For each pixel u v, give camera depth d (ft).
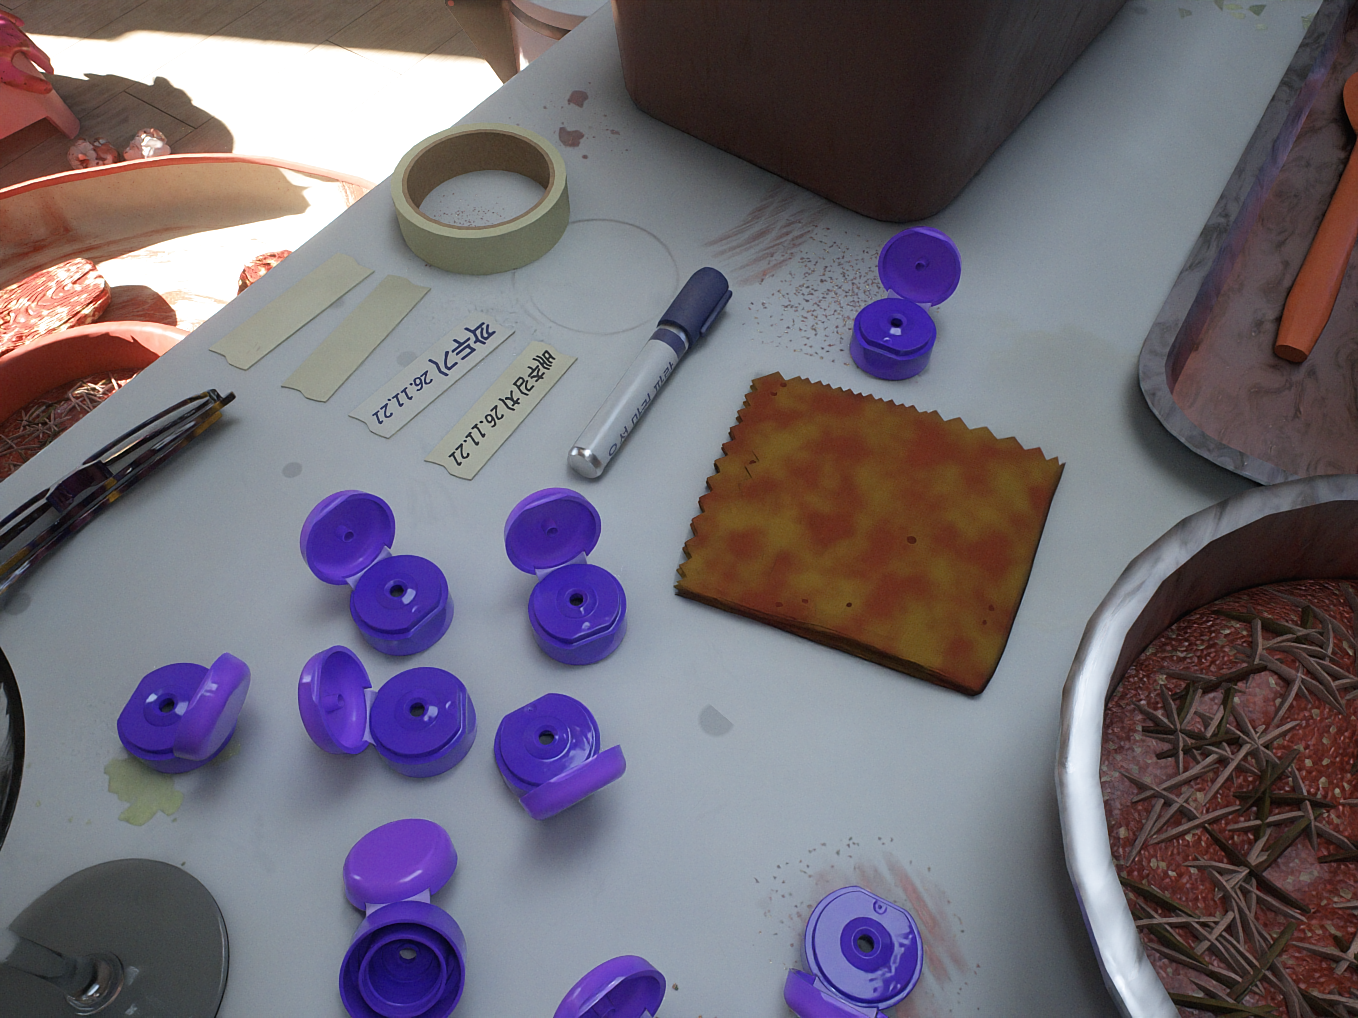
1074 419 1.566
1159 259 1.750
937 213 1.814
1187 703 1.109
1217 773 1.083
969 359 1.631
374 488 1.500
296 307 1.690
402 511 1.479
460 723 1.255
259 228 5.316
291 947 1.163
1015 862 1.211
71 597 1.404
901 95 1.558
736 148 1.856
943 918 1.178
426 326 1.672
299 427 1.561
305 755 1.283
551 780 1.099
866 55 1.540
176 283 5.106
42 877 1.205
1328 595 1.201
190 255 5.211
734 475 1.488
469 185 1.856
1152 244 1.770
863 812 1.243
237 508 1.482
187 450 1.538
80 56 6.136
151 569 1.428
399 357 1.636
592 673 1.342
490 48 4.307
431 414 1.574
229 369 1.623
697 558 1.411
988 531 1.422
